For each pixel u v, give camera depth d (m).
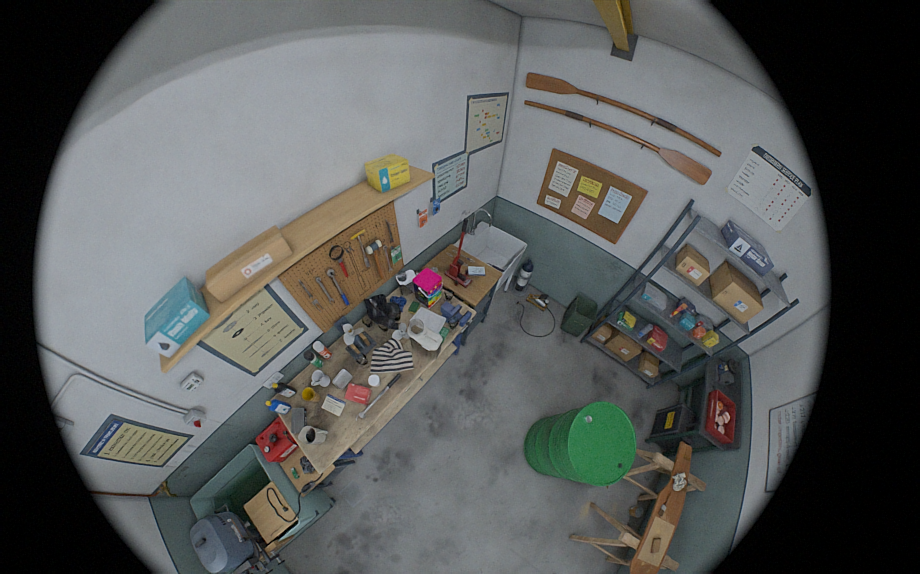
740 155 0.646
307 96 0.653
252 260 0.674
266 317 1.060
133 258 0.428
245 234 0.776
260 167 0.686
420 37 0.780
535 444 1.618
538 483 1.621
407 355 1.556
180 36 0.220
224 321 0.858
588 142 1.475
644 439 1.685
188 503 0.865
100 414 0.365
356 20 0.554
